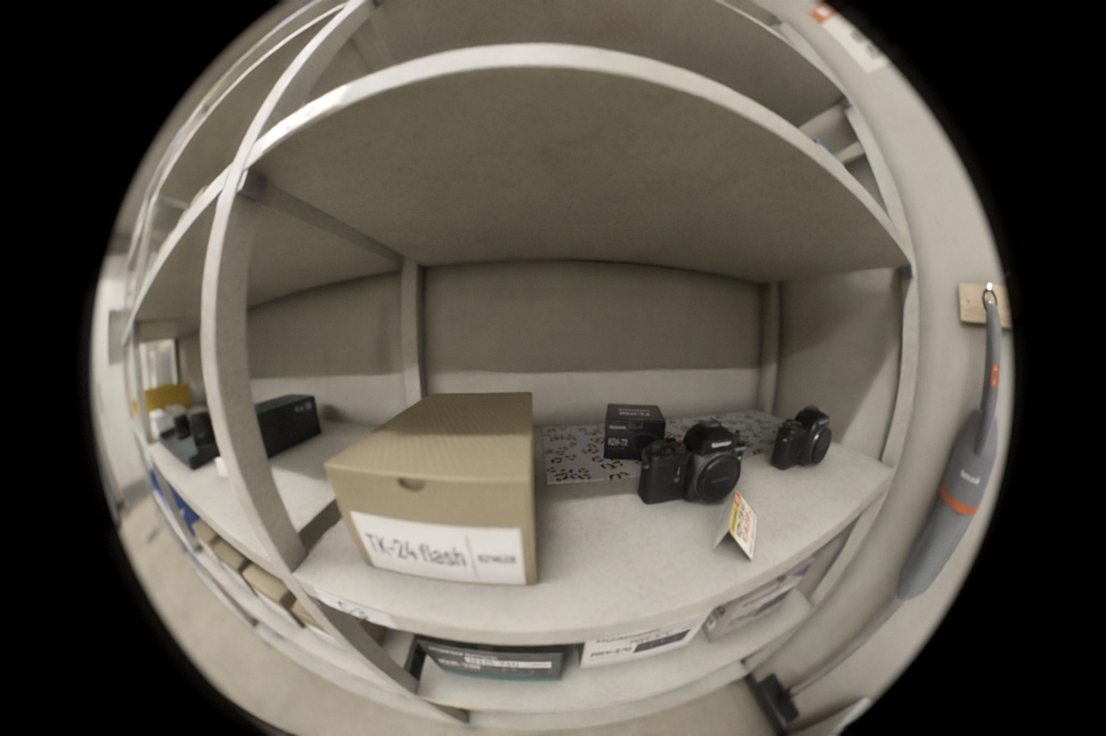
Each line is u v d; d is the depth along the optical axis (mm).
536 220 312
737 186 173
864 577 153
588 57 74
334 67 122
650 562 189
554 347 548
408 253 392
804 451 279
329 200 167
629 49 203
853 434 306
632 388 573
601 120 124
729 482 250
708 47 145
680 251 408
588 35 181
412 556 161
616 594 158
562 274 526
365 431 491
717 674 326
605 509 277
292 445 356
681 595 145
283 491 224
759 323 572
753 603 257
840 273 320
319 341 505
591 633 132
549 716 290
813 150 86
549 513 274
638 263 517
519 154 167
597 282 533
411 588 151
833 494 196
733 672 308
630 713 275
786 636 251
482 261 500
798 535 163
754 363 588
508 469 167
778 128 84
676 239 352
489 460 180
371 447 185
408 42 143
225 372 94
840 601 180
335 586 125
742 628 277
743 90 217
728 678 294
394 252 426
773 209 191
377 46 124
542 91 97
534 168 190
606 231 348
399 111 92
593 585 170
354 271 432
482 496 155
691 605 135
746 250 340
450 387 547
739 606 252
